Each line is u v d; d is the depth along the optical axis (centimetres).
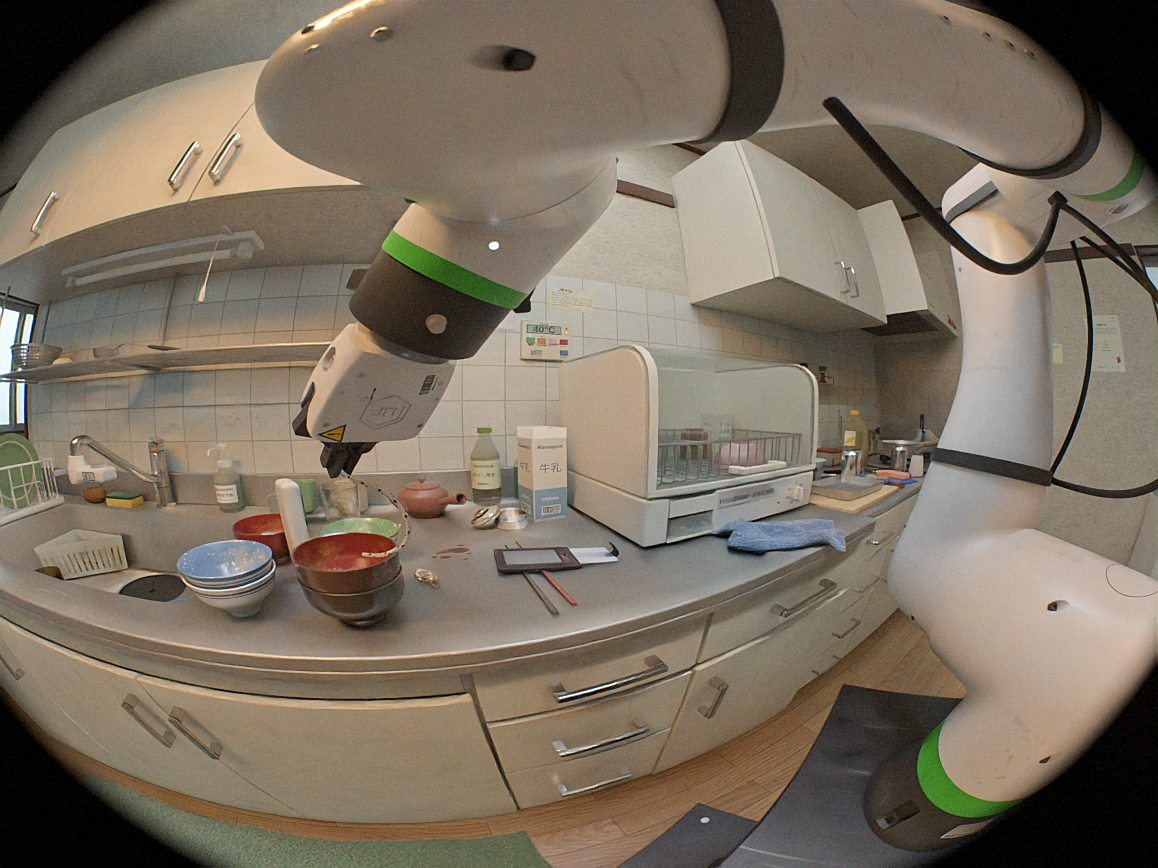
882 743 11.0
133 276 42.5
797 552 45.5
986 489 14.6
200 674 17.5
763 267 78.4
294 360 65.5
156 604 19.4
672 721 41.0
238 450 63.4
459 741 27.4
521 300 22.3
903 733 11.0
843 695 20.1
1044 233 5.3
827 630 56.6
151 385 52.3
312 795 17.0
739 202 79.9
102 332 42.8
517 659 28.1
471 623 31.5
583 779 35.8
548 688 31.1
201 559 25.4
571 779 34.8
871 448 155.3
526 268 19.1
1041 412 12.0
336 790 19.2
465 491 82.5
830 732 15.3
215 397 60.5
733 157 76.1
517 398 88.1
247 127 28.4
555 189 11.6
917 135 54.8
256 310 63.1
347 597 25.2
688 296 106.3
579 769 35.1
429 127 5.6
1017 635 5.8
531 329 87.1
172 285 50.2
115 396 47.0
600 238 94.9
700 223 96.0
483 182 9.1
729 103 5.4
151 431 52.8
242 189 32.1
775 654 48.6
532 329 87.2
